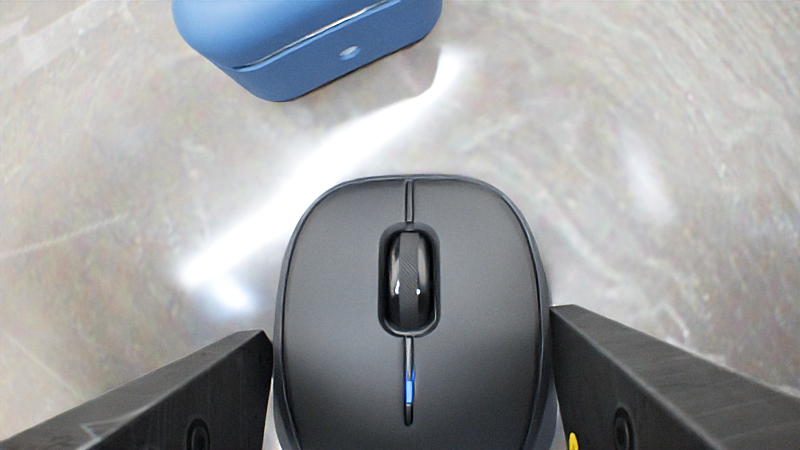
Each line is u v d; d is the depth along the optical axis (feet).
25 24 0.430
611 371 0.207
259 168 0.401
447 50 0.389
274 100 0.373
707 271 0.368
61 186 0.420
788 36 0.361
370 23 0.306
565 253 0.380
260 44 0.269
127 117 0.413
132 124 0.413
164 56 0.411
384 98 0.393
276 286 0.399
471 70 0.388
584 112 0.379
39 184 0.423
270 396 0.398
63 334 0.418
